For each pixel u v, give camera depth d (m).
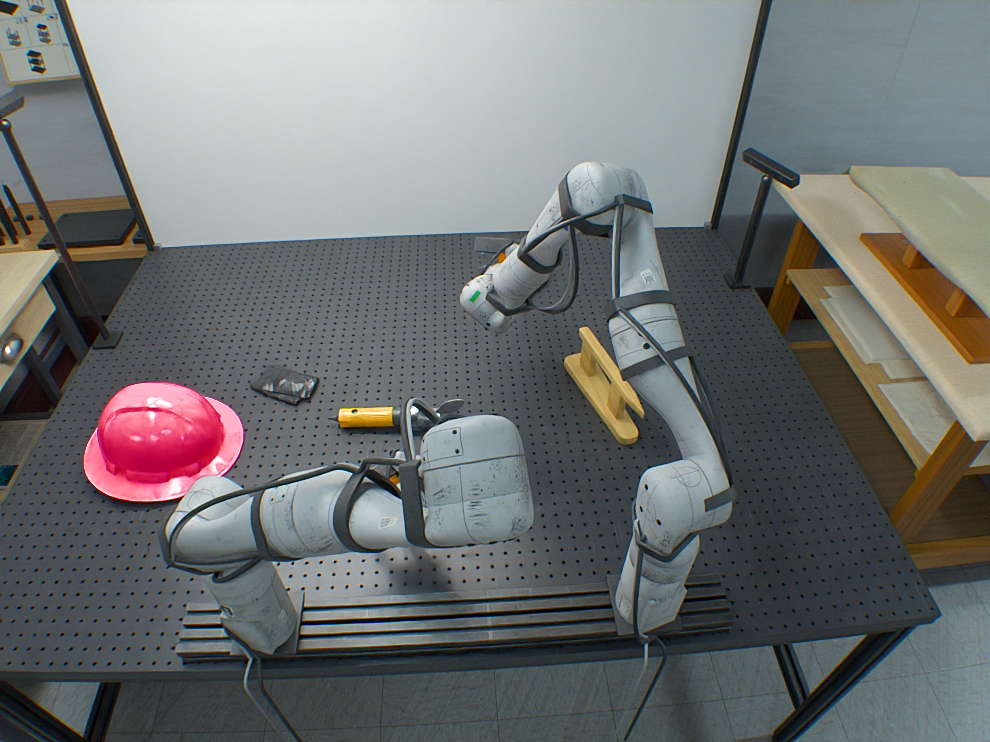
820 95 2.155
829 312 1.907
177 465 1.209
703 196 1.887
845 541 1.140
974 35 2.015
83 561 1.112
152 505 1.205
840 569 1.099
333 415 1.380
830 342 2.361
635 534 0.843
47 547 1.138
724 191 1.858
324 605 1.017
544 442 1.324
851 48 2.043
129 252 1.964
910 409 1.605
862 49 2.046
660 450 1.305
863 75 2.109
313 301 1.680
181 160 1.707
